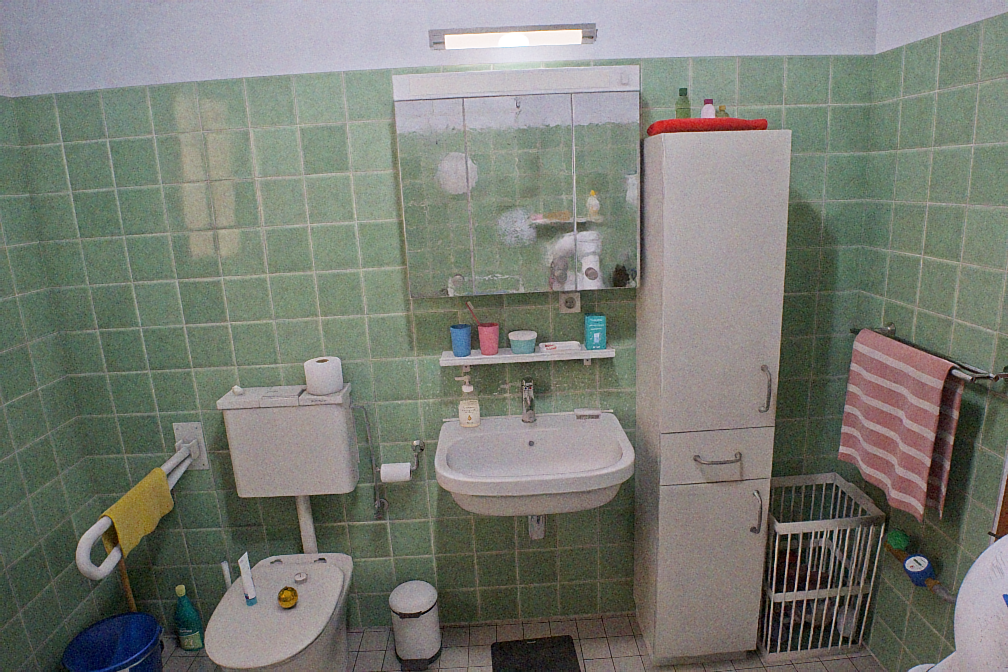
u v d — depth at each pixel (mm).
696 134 1564
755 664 2002
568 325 2007
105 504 2110
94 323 1952
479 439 1949
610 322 2010
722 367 1720
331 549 2179
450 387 2045
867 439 1733
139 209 1870
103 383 2002
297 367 2011
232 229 1898
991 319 1440
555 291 1978
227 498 2118
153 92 1789
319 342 1993
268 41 1774
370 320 1981
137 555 2163
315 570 1900
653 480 1876
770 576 2140
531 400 1967
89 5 1728
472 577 2226
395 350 2008
